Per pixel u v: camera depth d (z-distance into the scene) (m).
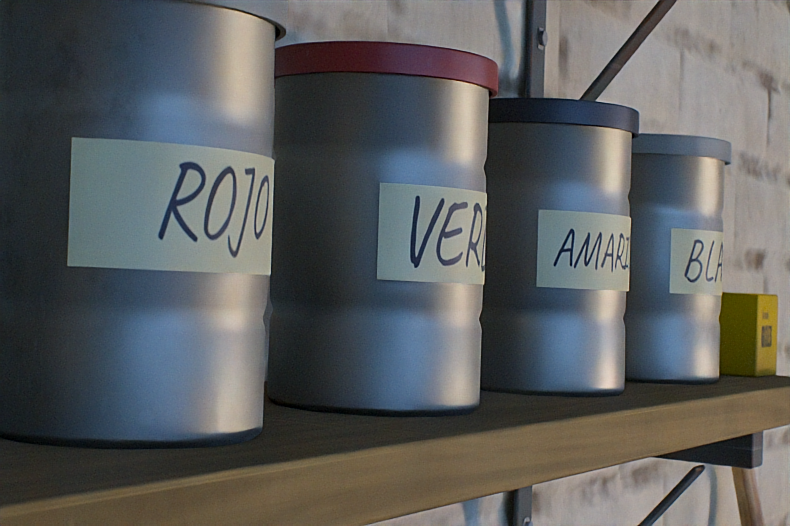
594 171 0.759
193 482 0.403
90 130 0.454
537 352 0.752
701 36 1.403
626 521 1.240
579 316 0.757
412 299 0.602
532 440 0.599
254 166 0.481
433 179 0.606
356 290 0.600
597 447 0.661
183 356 0.460
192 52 0.461
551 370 0.752
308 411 0.606
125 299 0.453
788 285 1.679
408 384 0.601
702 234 0.907
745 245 1.539
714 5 1.423
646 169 0.900
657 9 0.993
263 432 0.519
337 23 0.833
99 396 0.452
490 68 0.627
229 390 0.473
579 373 0.755
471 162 0.624
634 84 1.238
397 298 0.600
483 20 0.987
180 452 0.453
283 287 0.620
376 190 0.600
